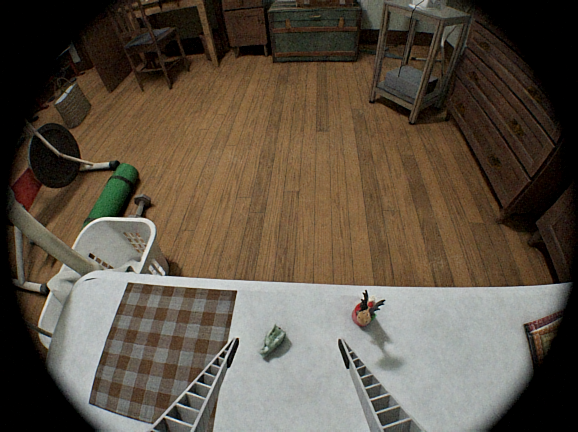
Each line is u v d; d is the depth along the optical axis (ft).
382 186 4.638
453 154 5.073
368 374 0.492
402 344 1.252
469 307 1.330
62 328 1.364
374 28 8.552
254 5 7.142
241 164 5.216
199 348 1.294
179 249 4.081
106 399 1.134
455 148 5.185
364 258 3.803
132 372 1.222
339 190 4.639
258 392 1.167
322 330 1.324
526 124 3.094
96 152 5.903
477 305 1.332
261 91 7.022
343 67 7.725
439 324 1.294
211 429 1.069
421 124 5.732
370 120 5.895
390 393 0.412
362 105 6.307
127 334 1.344
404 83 5.487
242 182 4.904
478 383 1.104
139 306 1.441
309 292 1.452
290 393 1.161
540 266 3.486
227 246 4.065
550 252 3.087
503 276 3.463
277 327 1.281
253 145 5.566
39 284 3.621
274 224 4.269
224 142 5.696
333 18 6.906
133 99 7.451
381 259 3.777
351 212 4.326
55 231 4.470
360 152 5.229
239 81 7.511
